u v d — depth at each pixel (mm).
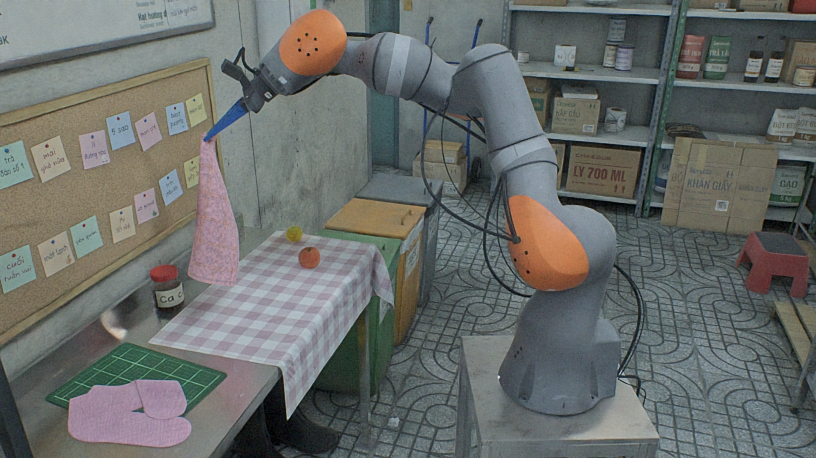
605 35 4135
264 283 1703
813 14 3446
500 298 3169
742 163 3777
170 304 1556
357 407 2416
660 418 2375
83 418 1211
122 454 1133
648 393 2507
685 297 3195
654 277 3385
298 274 1751
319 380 2492
